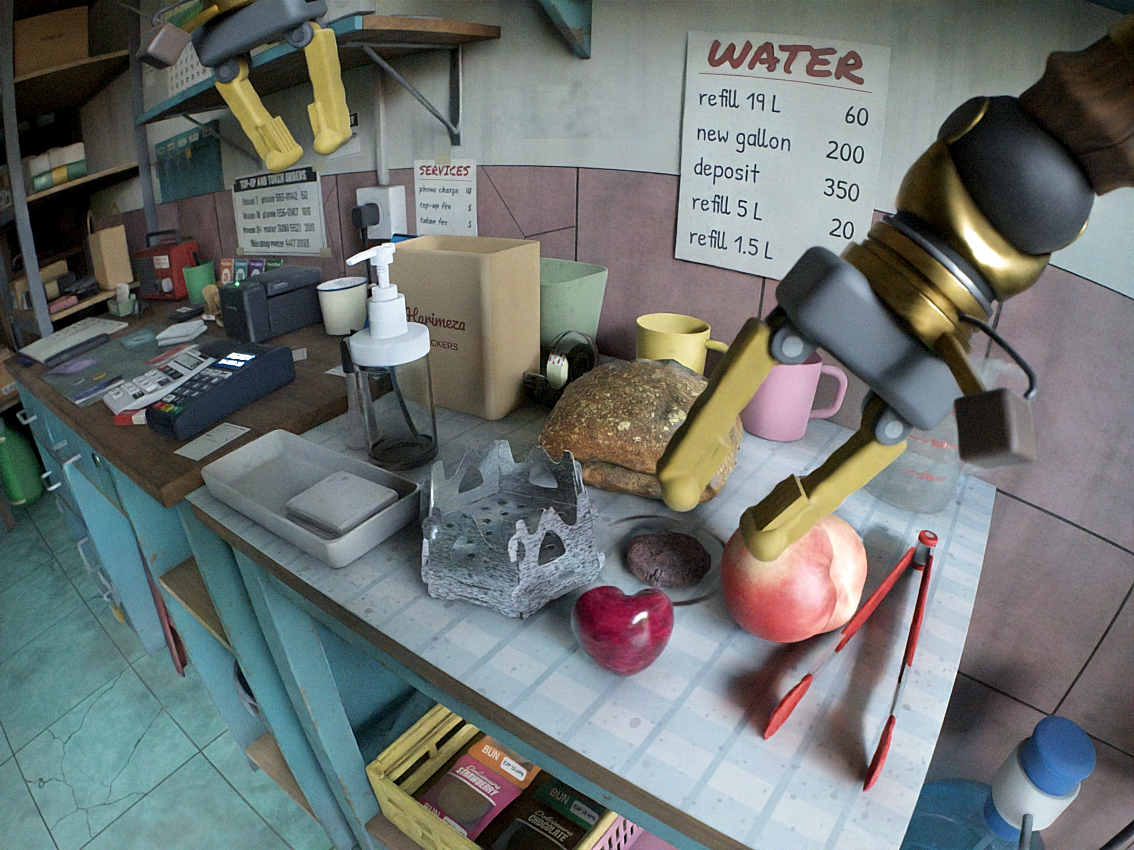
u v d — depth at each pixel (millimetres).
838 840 294
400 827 854
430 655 387
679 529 494
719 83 517
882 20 388
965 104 177
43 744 1159
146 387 720
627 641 342
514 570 394
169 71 948
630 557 445
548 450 519
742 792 318
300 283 871
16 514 1930
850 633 384
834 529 364
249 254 1133
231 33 263
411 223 862
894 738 342
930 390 240
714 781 323
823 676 380
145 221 1345
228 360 682
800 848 292
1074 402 494
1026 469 563
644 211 661
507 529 381
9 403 1650
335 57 305
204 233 1199
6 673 1311
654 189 638
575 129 640
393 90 729
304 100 822
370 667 936
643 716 356
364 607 419
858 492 550
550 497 486
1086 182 162
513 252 549
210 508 514
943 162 187
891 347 230
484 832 866
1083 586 577
